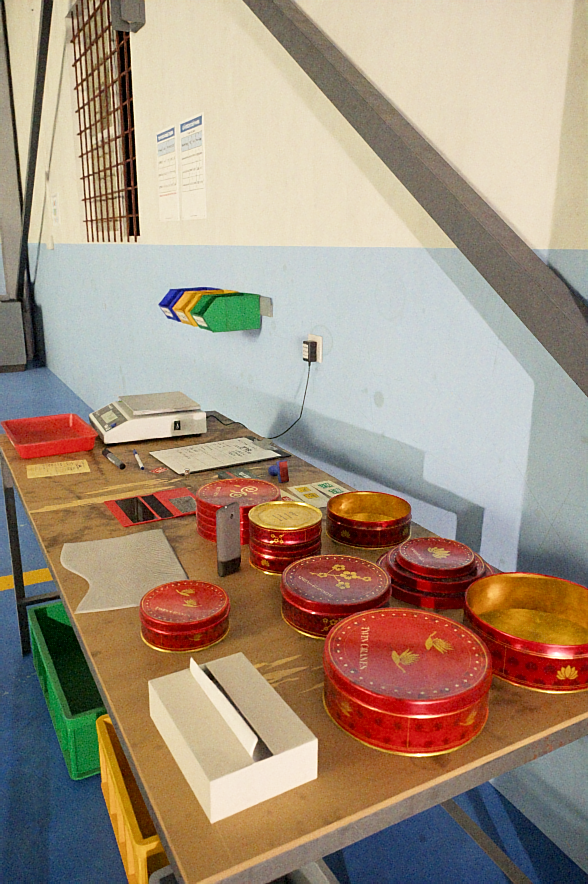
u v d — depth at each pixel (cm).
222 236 281.8
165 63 315.9
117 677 91.3
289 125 222.7
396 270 182.1
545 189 136.5
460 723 77.8
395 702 76.0
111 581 116.3
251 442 198.2
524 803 163.2
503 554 159.3
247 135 250.4
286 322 241.0
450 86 156.3
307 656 96.2
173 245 336.4
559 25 129.1
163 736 79.7
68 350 623.2
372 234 189.7
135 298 407.4
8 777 174.1
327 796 71.8
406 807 73.3
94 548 129.0
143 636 99.6
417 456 183.7
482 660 83.4
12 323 703.9
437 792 75.2
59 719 188.3
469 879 147.0
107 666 93.6
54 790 170.1
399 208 177.8
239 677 83.2
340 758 77.2
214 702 77.9
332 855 152.5
